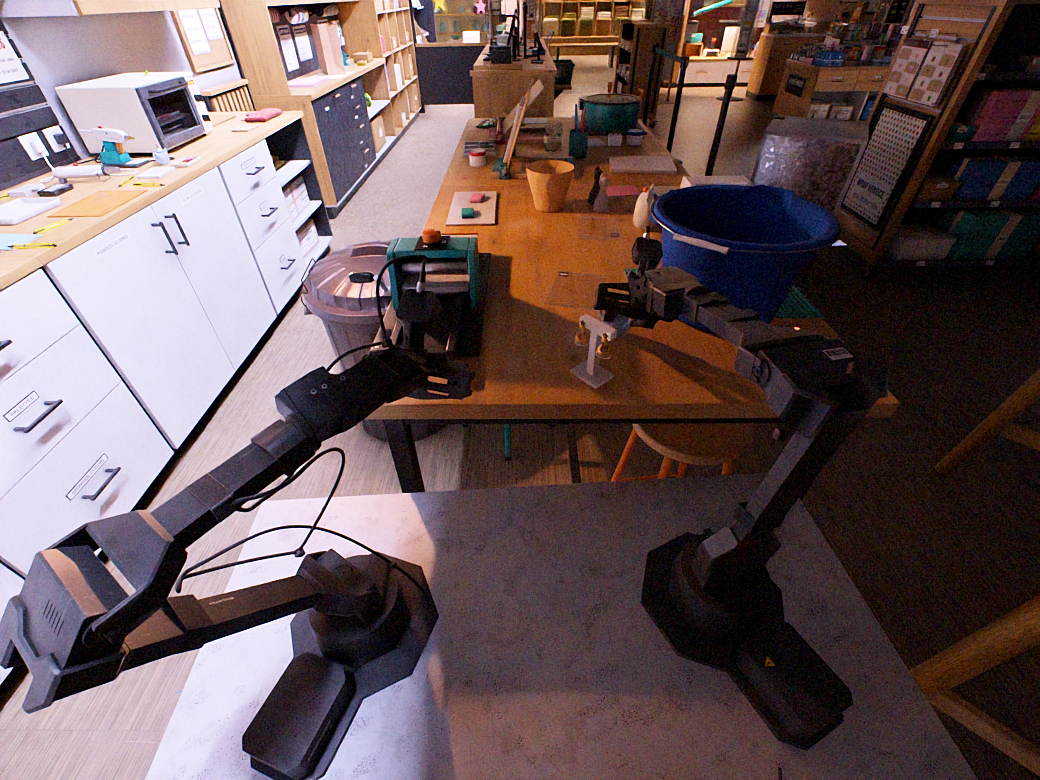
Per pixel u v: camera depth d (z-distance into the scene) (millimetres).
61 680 318
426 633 683
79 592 338
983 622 1384
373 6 4895
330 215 3919
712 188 1029
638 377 863
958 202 2642
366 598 593
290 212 2908
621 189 1667
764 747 583
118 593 352
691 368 881
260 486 432
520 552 789
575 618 705
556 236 1363
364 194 4413
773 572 756
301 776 555
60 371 1373
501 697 628
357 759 579
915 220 3039
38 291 1312
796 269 860
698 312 607
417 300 601
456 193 1641
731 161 5077
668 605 709
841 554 1556
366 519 843
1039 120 2424
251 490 425
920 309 2718
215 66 2987
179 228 1802
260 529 830
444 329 977
